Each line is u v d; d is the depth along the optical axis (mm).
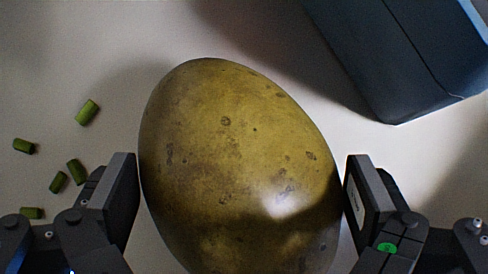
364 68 176
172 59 206
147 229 192
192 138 131
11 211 193
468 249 93
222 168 126
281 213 126
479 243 95
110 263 85
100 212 114
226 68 150
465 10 96
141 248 190
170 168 132
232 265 128
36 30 210
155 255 189
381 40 146
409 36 126
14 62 207
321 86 202
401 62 141
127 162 138
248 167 126
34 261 100
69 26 210
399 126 199
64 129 200
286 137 136
